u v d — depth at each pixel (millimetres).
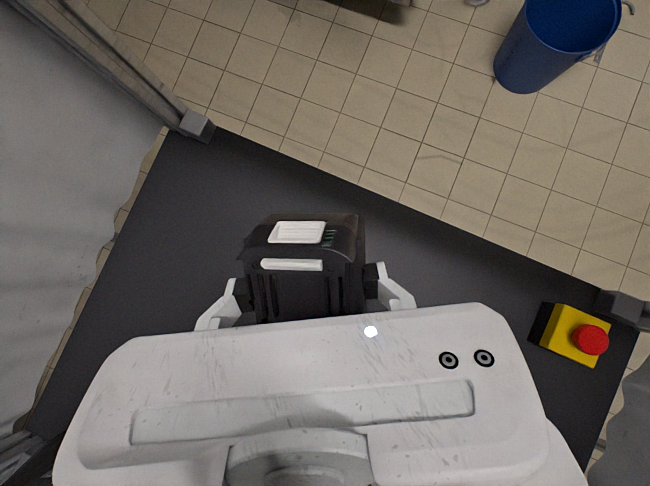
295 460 111
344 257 174
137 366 152
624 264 1204
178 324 534
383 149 1291
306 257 178
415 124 1291
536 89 1238
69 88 390
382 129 1298
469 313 153
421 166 1277
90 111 427
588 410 487
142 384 145
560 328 447
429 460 110
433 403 127
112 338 538
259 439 111
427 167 1275
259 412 132
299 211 536
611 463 463
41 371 537
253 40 1359
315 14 1351
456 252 515
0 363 456
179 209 548
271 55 1349
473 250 514
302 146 1312
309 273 181
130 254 547
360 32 1333
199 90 1357
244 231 539
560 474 114
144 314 538
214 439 123
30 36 333
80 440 123
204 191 548
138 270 544
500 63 1221
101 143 466
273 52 1350
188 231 544
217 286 534
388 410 127
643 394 451
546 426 115
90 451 120
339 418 126
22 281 427
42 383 1303
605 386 488
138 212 552
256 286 191
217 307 186
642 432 436
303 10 1356
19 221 392
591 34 1092
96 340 540
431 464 109
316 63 1335
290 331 157
